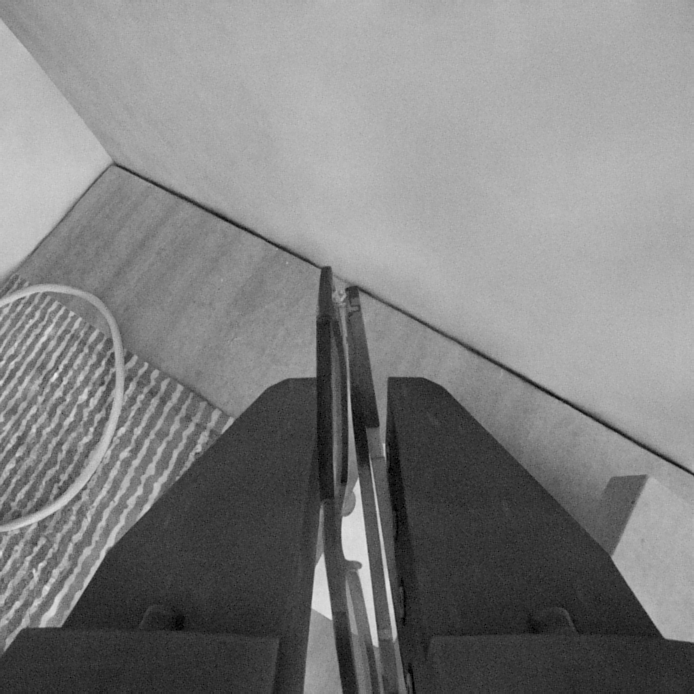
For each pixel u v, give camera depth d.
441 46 0.082
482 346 0.196
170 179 0.247
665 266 0.094
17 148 0.218
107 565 0.057
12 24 0.186
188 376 0.207
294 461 0.080
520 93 0.081
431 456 0.080
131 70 0.160
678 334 0.109
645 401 0.148
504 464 0.077
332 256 0.210
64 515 0.179
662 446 0.168
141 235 0.246
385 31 0.086
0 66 0.195
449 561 0.057
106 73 0.174
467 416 0.092
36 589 0.168
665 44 0.060
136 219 0.252
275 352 0.208
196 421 0.193
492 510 0.066
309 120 0.130
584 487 0.169
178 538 0.062
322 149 0.139
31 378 0.209
